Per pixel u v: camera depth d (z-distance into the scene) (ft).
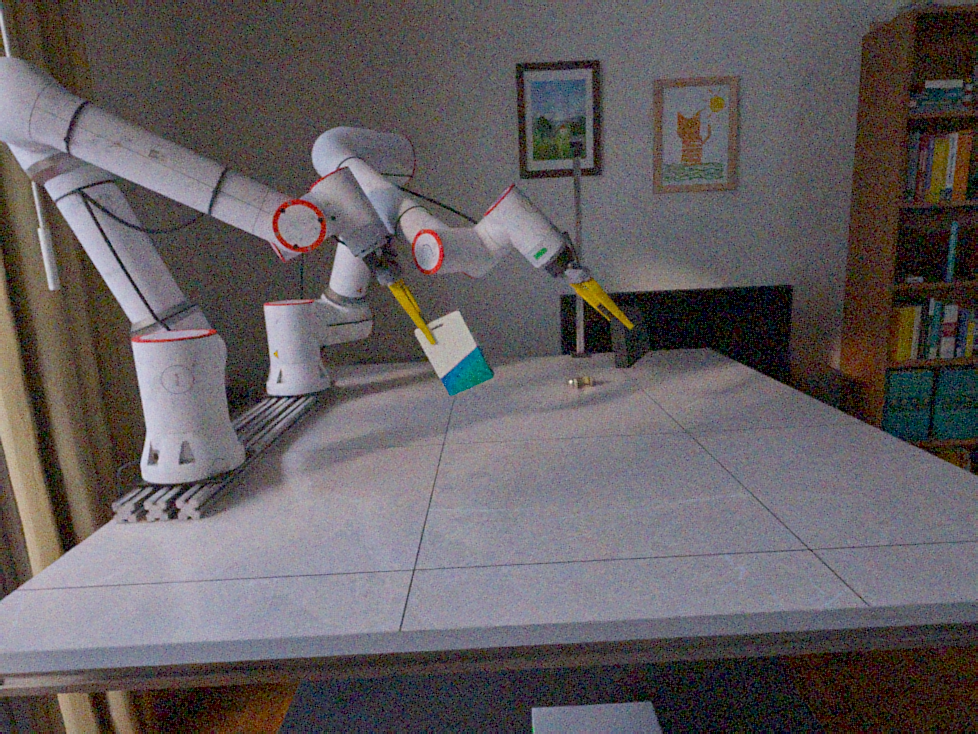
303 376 4.809
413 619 2.024
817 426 3.824
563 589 2.160
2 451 4.707
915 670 5.842
